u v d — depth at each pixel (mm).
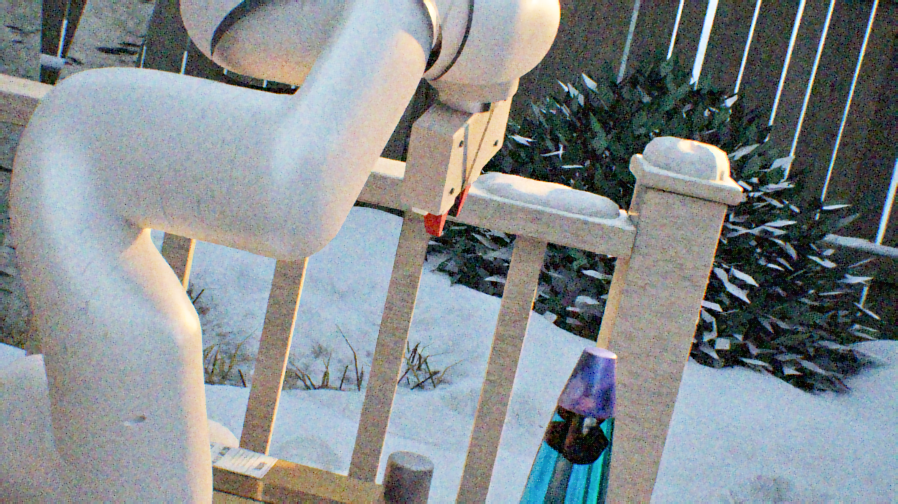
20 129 4199
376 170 1627
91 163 805
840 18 5486
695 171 1623
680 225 1636
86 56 3764
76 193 801
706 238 1638
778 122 5552
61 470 843
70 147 804
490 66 1038
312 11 835
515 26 1037
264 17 847
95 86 819
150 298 806
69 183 800
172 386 817
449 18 999
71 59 3798
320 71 793
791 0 5476
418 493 1558
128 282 801
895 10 5470
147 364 802
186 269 1686
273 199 768
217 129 783
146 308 802
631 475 1688
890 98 5541
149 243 837
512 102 5563
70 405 815
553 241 1632
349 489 1511
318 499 1463
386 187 1624
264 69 870
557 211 1627
